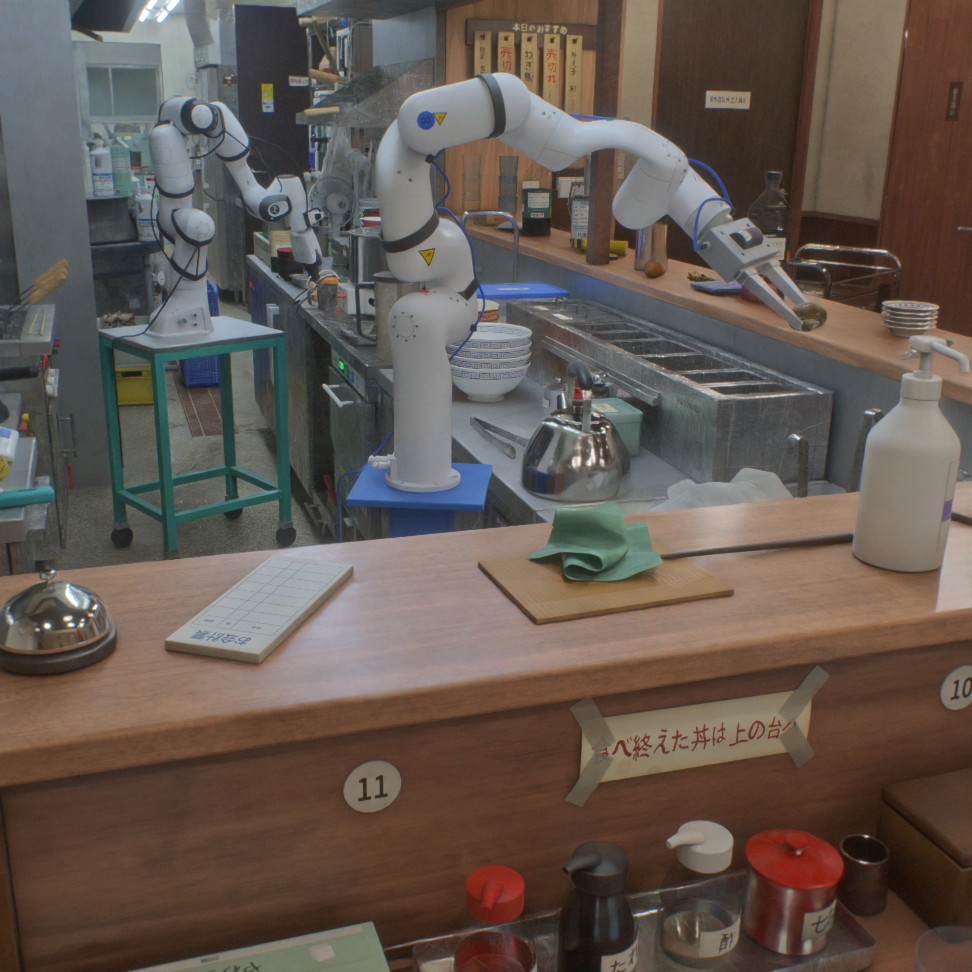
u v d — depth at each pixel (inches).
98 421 173.66
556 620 34.57
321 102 191.71
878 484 38.62
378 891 32.70
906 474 37.89
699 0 215.11
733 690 34.68
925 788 36.72
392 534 73.49
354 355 120.40
